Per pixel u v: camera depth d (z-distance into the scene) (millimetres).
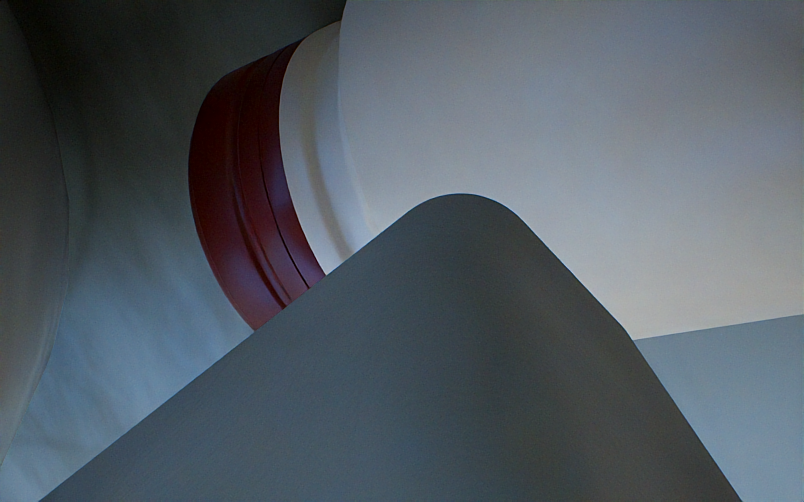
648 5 107
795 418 182
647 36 108
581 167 116
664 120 110
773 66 103
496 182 121
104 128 184
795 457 185
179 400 64
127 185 188
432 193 125
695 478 54
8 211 138
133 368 208
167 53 175
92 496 58
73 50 178
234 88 146
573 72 112
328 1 165
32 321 149
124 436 71
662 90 109
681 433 63
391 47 124
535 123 116
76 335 207
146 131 183
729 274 119
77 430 218
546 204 119
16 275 140
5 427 147
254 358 57
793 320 174
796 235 113
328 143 136
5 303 137
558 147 116
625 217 117
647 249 119
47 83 182
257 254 143
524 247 64
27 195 144
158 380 208
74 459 222
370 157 127
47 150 150
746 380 180
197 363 204
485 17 117
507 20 116
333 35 144
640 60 109
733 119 107
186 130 181
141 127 182
